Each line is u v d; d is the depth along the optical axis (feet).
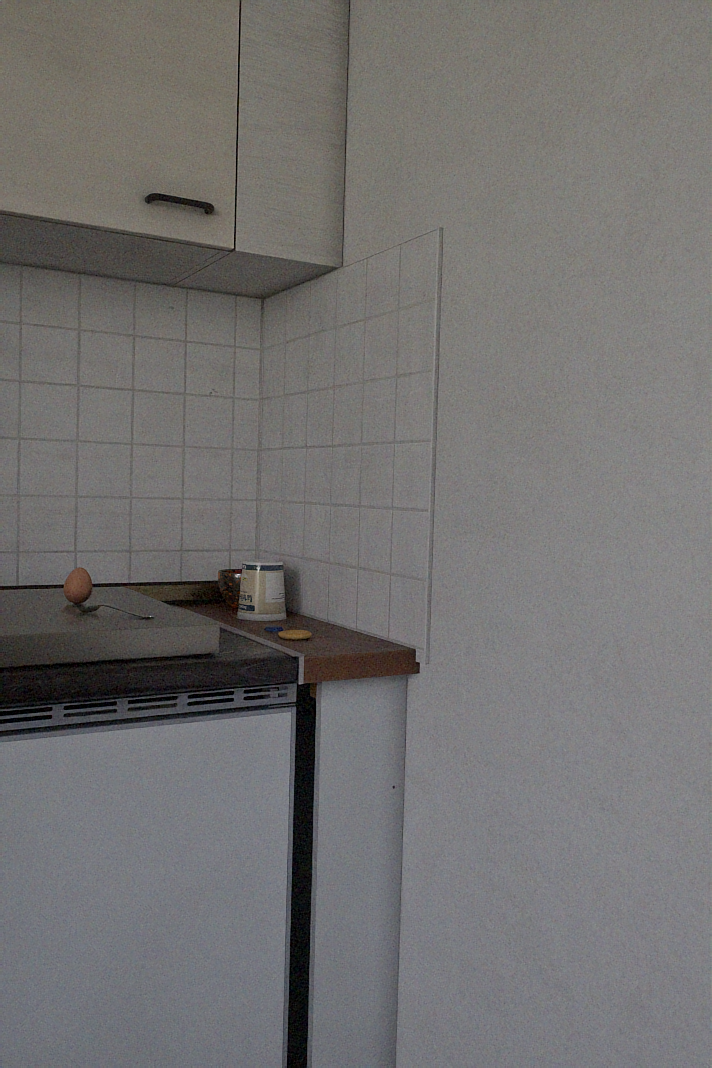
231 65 4.779
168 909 4.028
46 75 4.334
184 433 5.868
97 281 5.548
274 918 4.288
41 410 5.428
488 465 4.018
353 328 5.020
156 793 3.973
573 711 3.550
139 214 4.584
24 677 3.592
